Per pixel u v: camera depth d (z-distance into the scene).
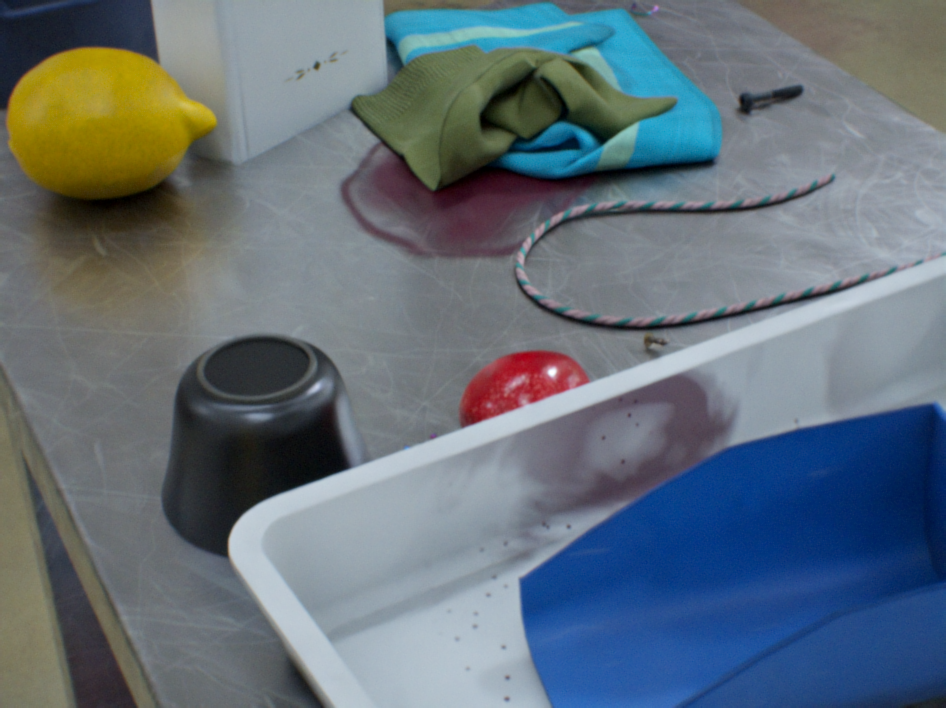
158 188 0.918
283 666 0.626
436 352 0.786
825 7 3.181
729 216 0.878
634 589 0.624
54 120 0.865
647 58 1.025
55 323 0.815
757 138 0.945
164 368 0.782
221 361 0.682
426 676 0.616
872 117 0.962
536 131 0.922
